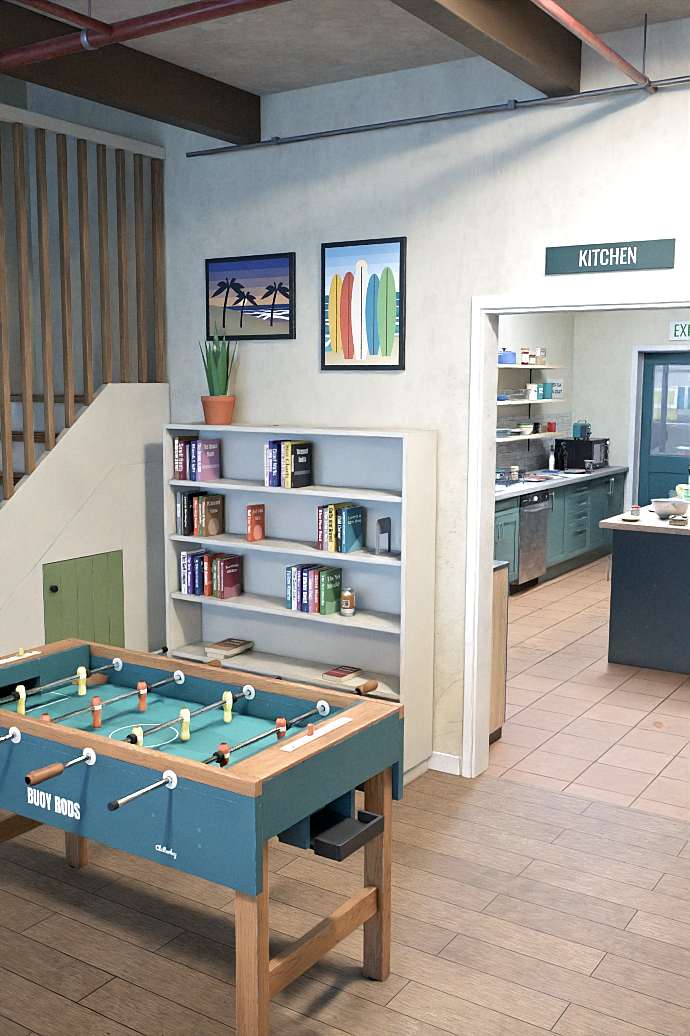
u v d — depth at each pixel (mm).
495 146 4334
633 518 6663
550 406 10576
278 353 5063
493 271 4399
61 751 2833
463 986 3096
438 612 4726
